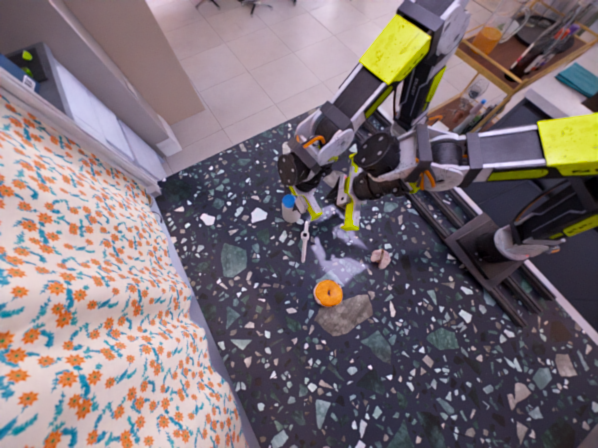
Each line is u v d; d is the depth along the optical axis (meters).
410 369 0.504
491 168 0.246
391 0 2.523
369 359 0.510
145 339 0.359
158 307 0.429
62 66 0.965
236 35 2.264
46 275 0.255
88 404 0.232
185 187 0.665
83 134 0.431
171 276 0.531
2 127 0.319
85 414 0.227
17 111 0.355
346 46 2.218
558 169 0.220
